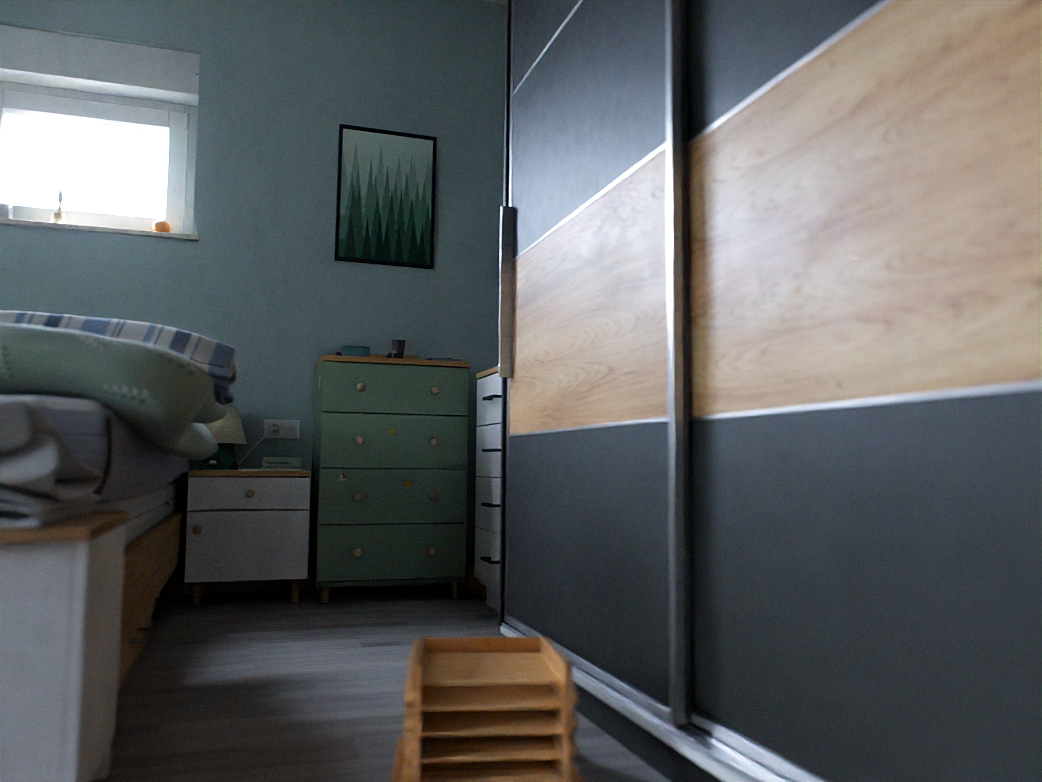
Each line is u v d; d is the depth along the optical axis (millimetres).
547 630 2044
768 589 1256
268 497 3249
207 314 3618
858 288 1093
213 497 3188
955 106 951
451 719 1398
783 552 1224
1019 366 860
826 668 1125
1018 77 873
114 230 3502
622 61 1740
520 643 1638
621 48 1747
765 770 1232
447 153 4008
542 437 2129
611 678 1678
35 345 1639
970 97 931
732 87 1402
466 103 4057
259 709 1884
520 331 2335
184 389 1726
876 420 1053
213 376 2011
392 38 3969
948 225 954
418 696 1286
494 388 3165
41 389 1660
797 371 1208
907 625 991
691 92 1535
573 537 1904
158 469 2427
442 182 3989
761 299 1300
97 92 3685
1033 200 851
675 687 1433
